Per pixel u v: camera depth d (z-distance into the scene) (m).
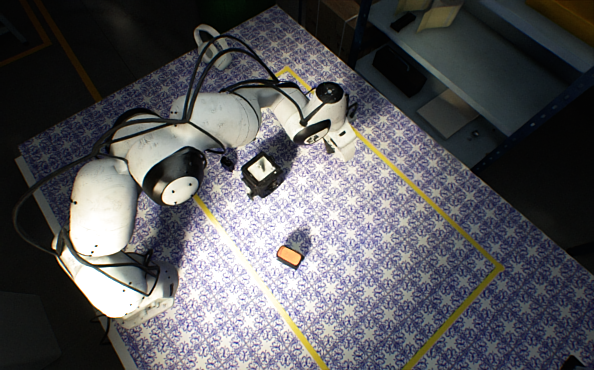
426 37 1.391
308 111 0.780
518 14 0.962
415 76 1.610
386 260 1.051
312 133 0.795
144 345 0.942
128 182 0.551
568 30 0.931
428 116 1.606
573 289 1.017
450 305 0.994
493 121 1.231
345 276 1.028
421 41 1.381
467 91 1.269
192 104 0.538
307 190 1.152
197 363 0.924
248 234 1.083
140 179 0.533
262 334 0.957
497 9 0.996
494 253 1.063
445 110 1.622
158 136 0.548
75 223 0.560
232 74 1.375
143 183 0.525
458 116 1.607
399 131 1.260
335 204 1.131
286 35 1.474
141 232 1.084
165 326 0.964
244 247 1.065
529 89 1.275
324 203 1.132
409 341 0.952
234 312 0.982
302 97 0.822
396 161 1.204
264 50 1.435
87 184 0.516
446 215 1.117
